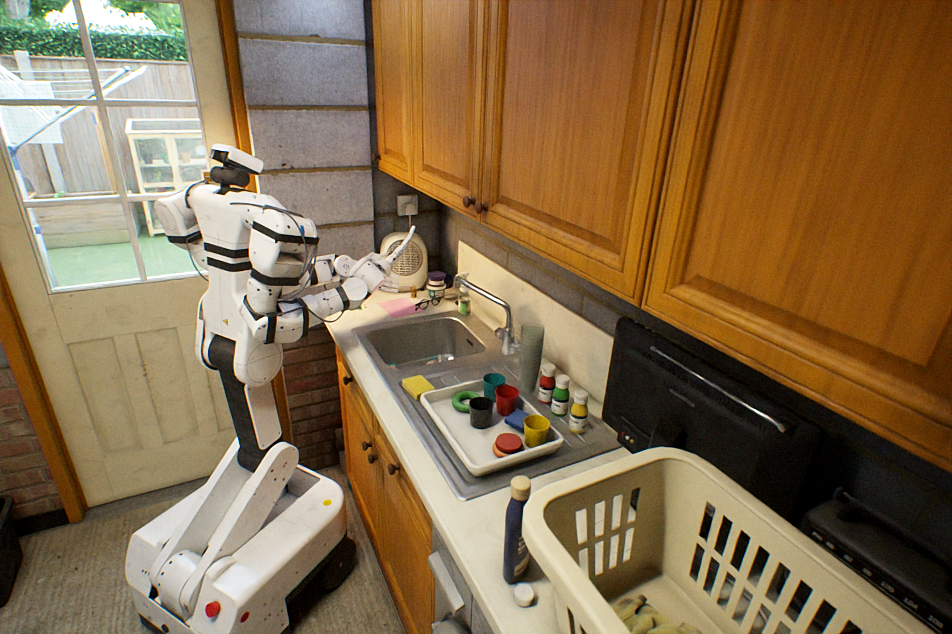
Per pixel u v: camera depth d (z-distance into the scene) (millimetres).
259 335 1431
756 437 935
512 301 1920
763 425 932
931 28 493
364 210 2156
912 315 544
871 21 535
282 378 2381
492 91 1220
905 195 532
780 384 1032
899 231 542
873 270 569
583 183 983
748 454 955
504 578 985
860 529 858
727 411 990
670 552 992
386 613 1884
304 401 2370
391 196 2295
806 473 895
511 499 937
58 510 2164
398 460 1446
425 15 1487
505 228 1267
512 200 1227
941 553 758
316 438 2474
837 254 600
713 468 934
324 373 2364
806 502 1022
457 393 1523
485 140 1290
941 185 505
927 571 787
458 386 1534
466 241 2219
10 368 1895
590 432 1422
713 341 773
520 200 1191
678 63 751
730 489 887
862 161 562
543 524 803
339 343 1844
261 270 1344
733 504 878
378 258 1710
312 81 1888
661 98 786
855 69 554
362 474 1969
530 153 1125
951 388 531
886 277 559
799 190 627
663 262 833
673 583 990
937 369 535
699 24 709
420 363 2039
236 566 1607
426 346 2056
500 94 1202
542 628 906
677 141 772
